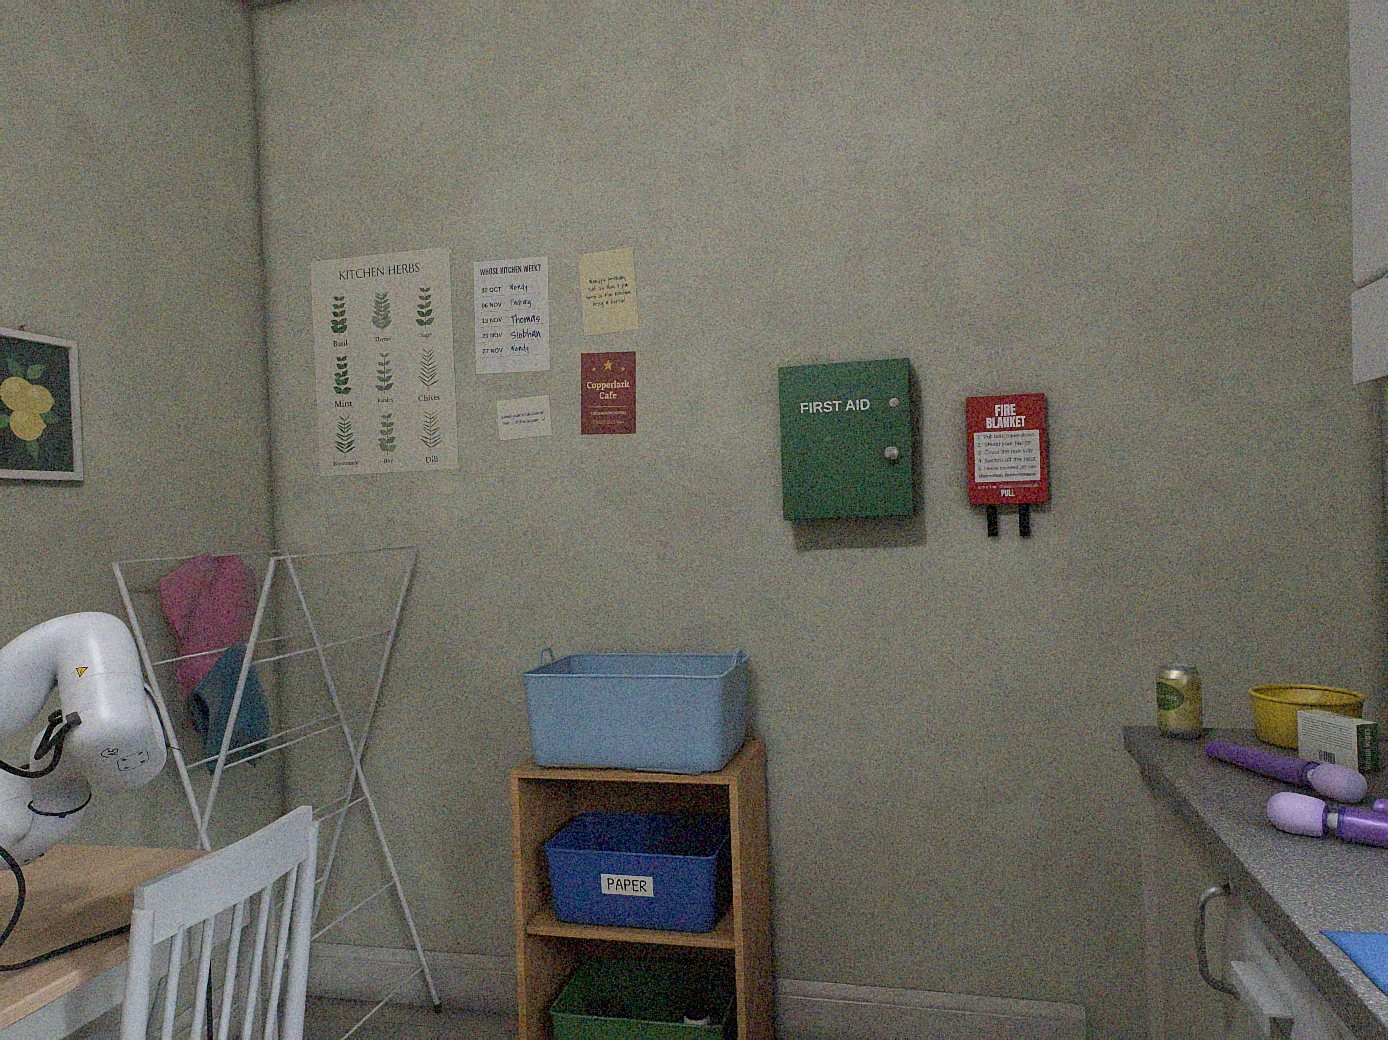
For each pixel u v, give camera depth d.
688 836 2.432
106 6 2.284
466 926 2.667
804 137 2.413
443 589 2.667
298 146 2.748
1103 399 2.260
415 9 2.655
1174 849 1.552
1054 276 2.281
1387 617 2.129
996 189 2.308
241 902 1.412
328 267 2.731
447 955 2.674
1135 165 2.236
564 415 2.575
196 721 2.477
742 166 2.451
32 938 1.401
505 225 2.605
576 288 2.561
